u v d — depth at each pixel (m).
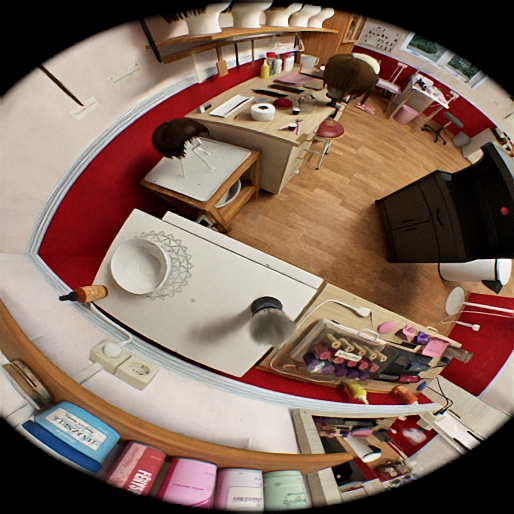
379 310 0.525
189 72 0.360
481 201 0.580
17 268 0.281
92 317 0.360
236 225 1.340
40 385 0.065
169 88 0.387
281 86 0.605
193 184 0.719
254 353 0.337
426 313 1.312
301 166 1.361
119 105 0.320
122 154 0.535
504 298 0.786
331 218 1.344
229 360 0.336
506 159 0.216
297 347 0.493
